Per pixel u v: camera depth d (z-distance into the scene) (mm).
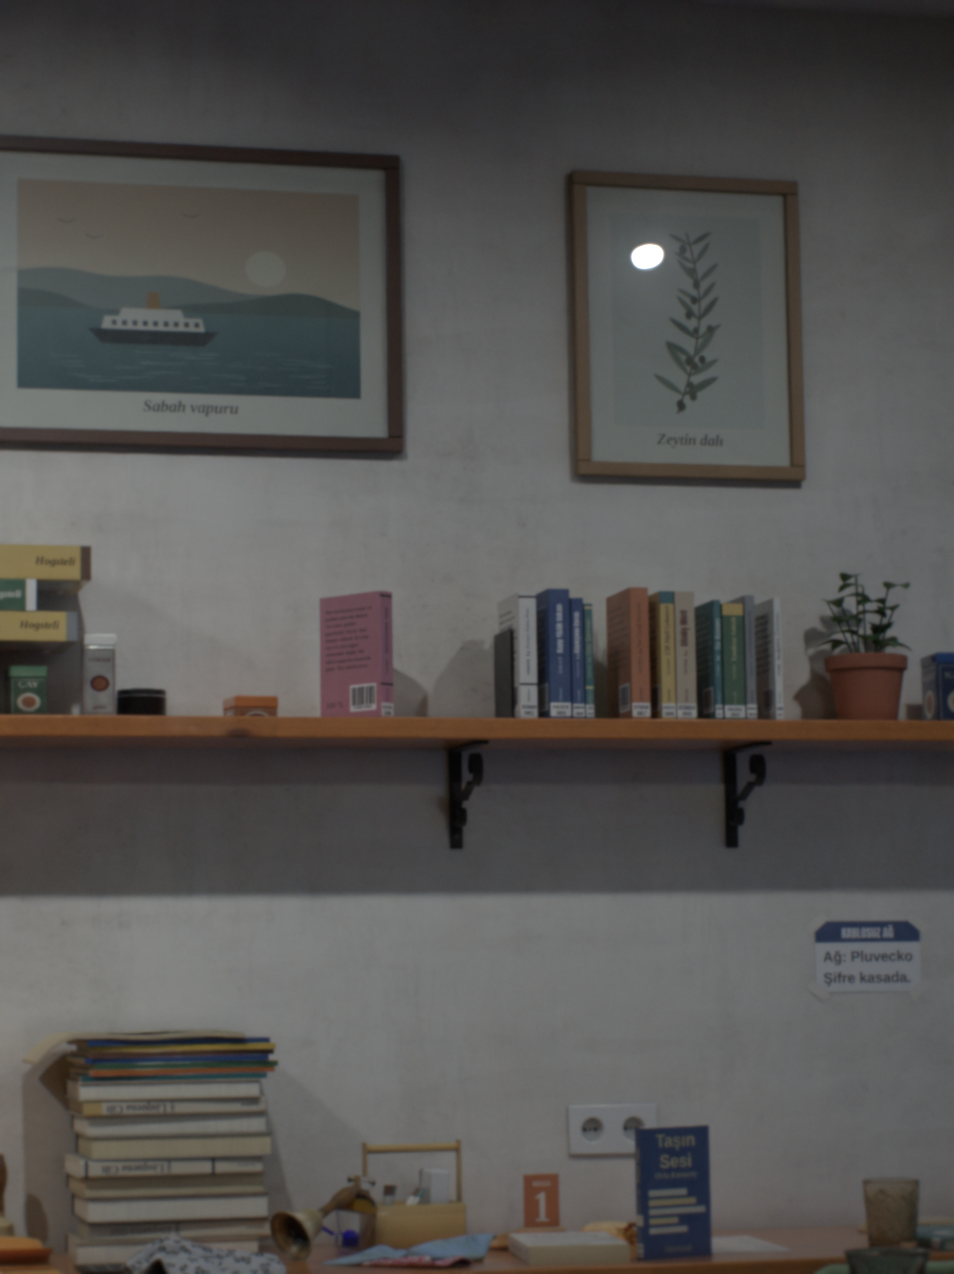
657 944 5117
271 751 4998
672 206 5262
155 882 4928
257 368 5054
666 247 5251
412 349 5133
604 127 5261
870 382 5325
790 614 5241
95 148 5018
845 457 5298
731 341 5260
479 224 5187
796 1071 5150
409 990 5007
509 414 5161
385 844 5025
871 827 5232
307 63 5146
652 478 5209
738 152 5315
